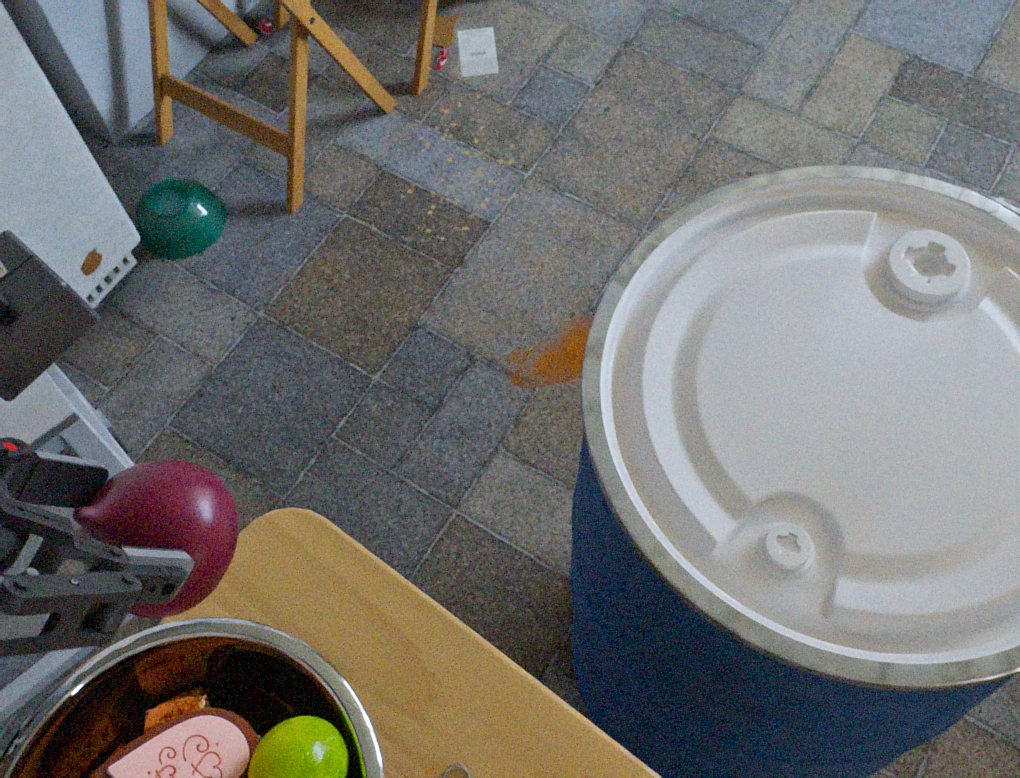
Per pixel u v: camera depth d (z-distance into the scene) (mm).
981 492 767
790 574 747
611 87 1992
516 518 1574
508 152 1927
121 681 629
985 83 1951
